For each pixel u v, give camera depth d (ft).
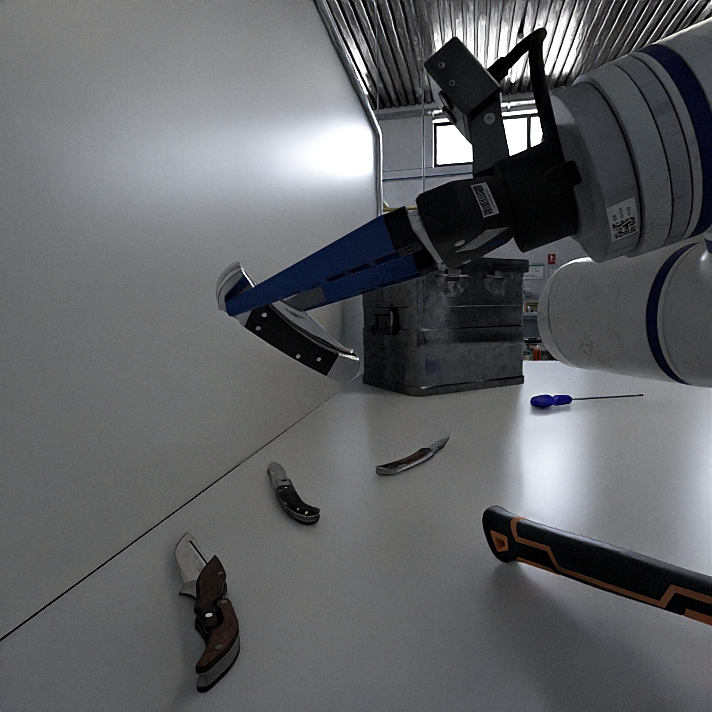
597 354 1.208
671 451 2.288
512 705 0.847
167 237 1.684
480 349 4.108
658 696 0.853
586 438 2.554
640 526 1.525
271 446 2.542
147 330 1.574
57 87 1.200
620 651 0.972
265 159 2.567
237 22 2.219
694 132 0.659
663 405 3.322
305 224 3.266
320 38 3.629
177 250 1.746
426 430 2.805
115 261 1.422
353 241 0.827
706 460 2.141
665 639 1.001
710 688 0.864
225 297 0.963
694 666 0.921
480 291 4.058
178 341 1.754
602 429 2.728
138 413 1.527
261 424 2.515
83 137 1.291
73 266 1.261
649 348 1.042
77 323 1.276
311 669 0.949
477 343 4.082
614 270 1.152
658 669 0.918
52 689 0.899
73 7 1.245
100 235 1.359
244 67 2.300
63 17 1.213
